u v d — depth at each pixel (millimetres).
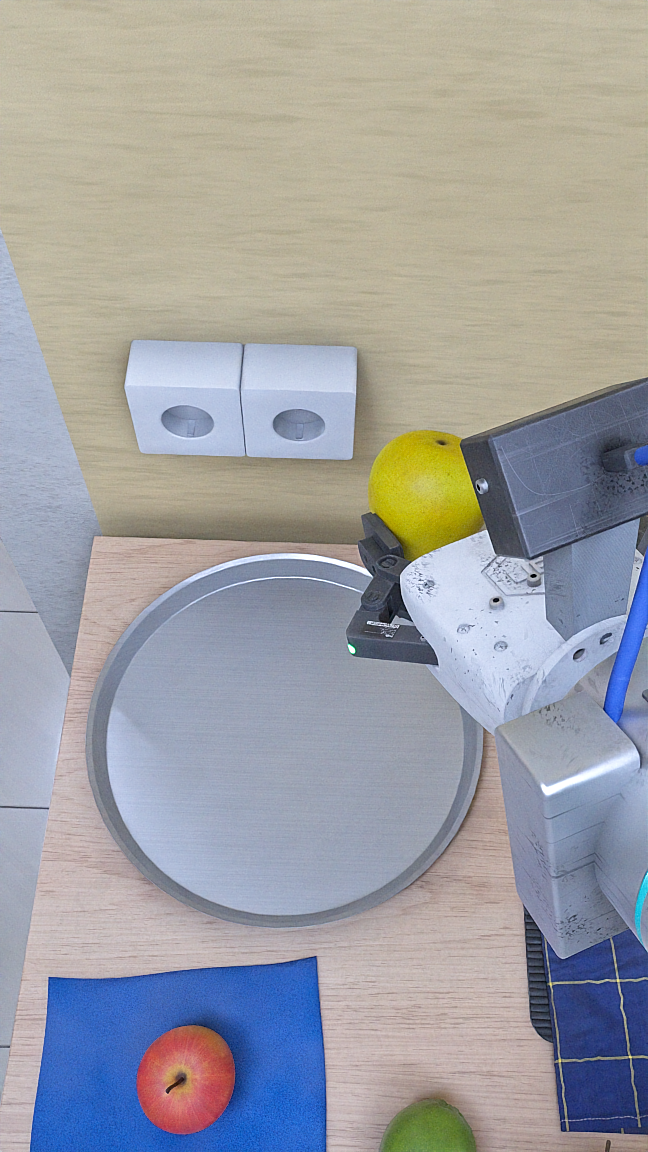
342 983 778
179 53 566
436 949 790
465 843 829
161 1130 729
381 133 605
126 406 832
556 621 422
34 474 919
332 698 886
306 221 663
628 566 395
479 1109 738
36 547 1028
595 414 368
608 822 352
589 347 754
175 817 836
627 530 381
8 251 694
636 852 339
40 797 1615
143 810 838
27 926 1521
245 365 753
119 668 890
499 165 621
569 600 399
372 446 866
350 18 546
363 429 847
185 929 796
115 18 550
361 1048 757
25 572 1073
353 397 746
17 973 1490
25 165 633
